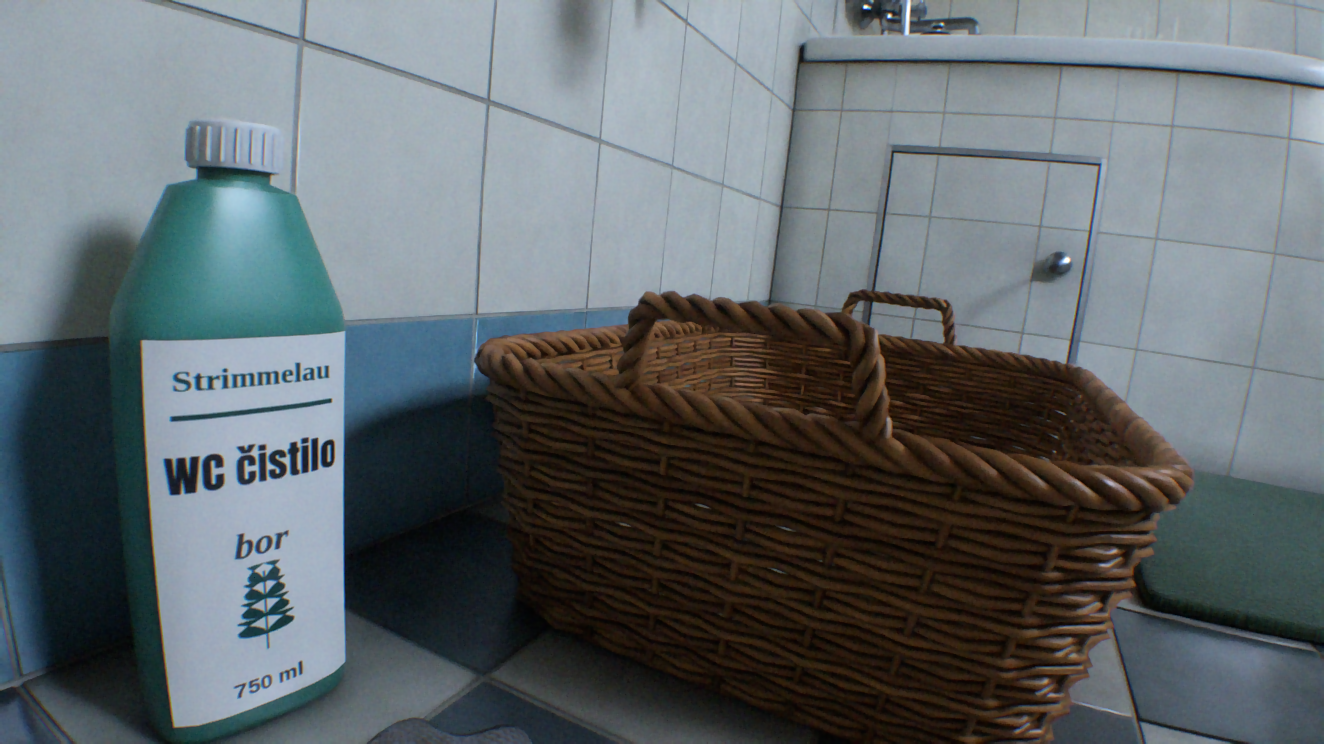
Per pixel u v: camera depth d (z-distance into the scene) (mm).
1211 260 822
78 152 257
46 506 267
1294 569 513
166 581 234
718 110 813
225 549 246
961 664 267
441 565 432
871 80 1001
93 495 285
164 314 220
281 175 344
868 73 1001
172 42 281
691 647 330
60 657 277
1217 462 843
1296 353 784
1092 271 894
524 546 374
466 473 518
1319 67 714
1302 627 400
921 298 669
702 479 300
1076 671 264
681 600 322
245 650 258
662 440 304
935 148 970
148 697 248
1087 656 266
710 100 788
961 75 942
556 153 548
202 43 293
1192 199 825
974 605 256
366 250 401
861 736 296
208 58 297
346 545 424
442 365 474
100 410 283
